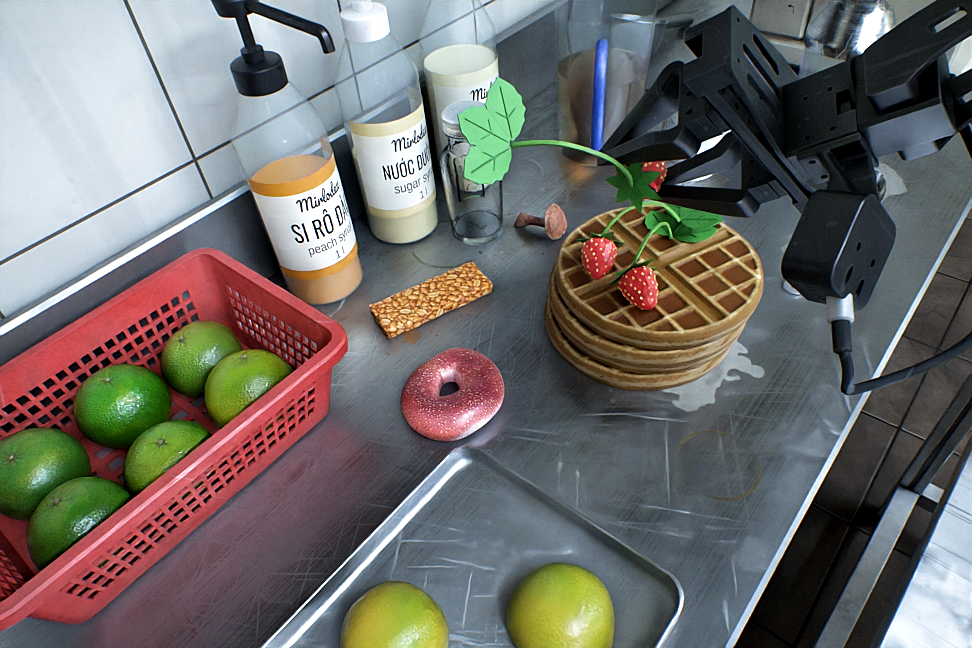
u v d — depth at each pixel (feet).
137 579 1.620
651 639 1.424
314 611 1.508
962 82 1.096
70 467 1.674
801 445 1.746
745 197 1.328
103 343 1.890
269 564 1.621
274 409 1.610
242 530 1.691
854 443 4.934
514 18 2.909
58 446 1.675
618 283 1.802
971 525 1.900
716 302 1.791
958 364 5.379
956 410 3.628
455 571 1.561
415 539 1.625
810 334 2.011
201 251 2.029
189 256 2.016
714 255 1.929
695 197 1.395
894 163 2.591
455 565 1.571
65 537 1.485
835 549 4.395
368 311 2.223
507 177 2.721
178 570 1.628
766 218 2.413
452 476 1.740
